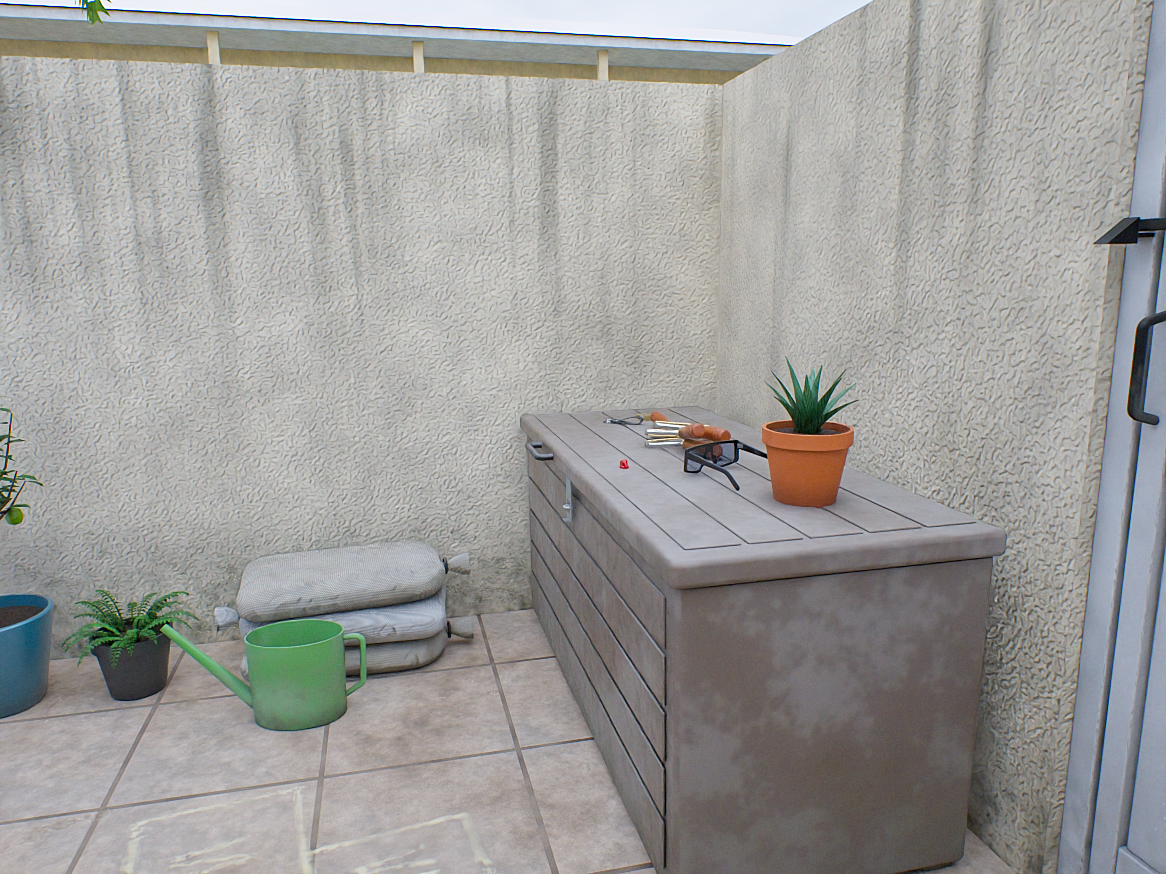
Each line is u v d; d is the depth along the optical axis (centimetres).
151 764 169.9
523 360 231.7
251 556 224.4
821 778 125.8
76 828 150.3
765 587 117.1
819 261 185.2
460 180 218.9
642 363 240.0
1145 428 111.3
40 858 142.6
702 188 234.5
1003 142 129.3
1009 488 132.3
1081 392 117.5
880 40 158.6
